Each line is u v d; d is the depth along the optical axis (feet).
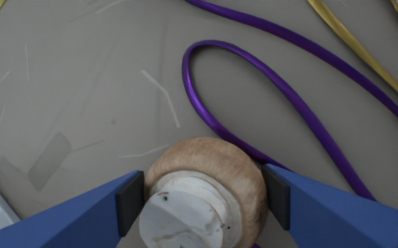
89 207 0.194
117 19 0.447
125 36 0.441
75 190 0.438
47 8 0.483
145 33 0.434
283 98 0.383
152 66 0.427
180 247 0.268
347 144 0.360
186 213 0.260
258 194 0.280
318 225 0.181
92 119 0.441
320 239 0.176
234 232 0.281
